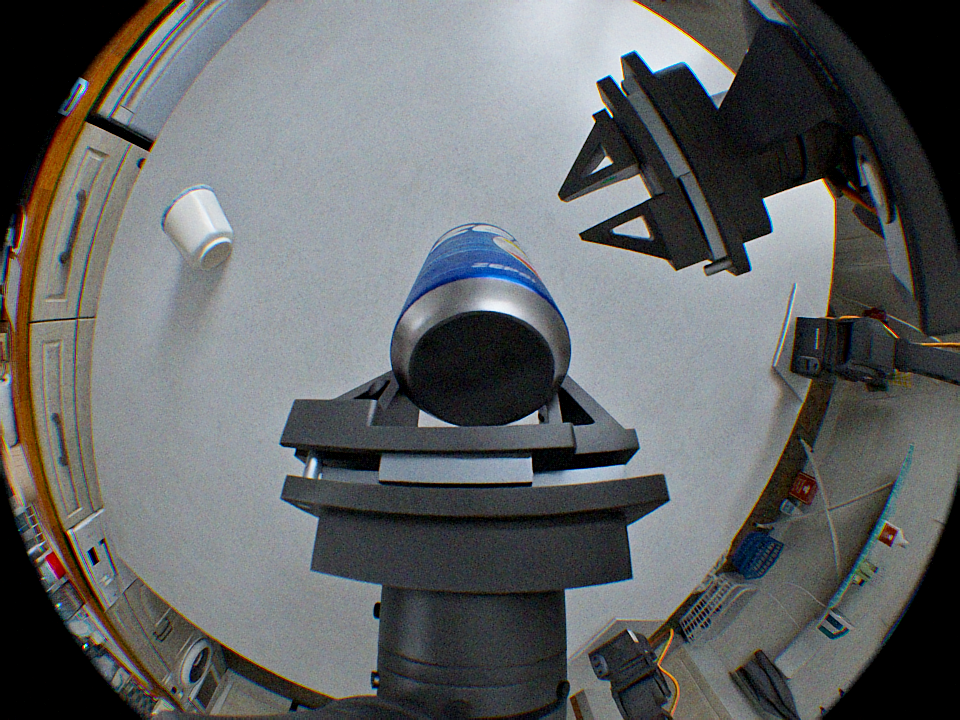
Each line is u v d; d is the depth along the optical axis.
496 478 0.074
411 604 0.059
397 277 0.301
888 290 0.632
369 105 0.268
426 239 0.298
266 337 0.297
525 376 0.104
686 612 1.425
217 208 0.235
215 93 0.230
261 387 0.303
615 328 0.326
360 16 0.236
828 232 0.342
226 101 0.238
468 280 0.087
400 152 0.282
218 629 0.355
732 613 1.268
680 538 0.383
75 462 0.268
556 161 0.296
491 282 0.087
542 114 0.286
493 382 0.107
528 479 0.073
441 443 0.078
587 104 0.287
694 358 0.340
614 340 0.328
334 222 0.287
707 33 0.433
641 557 0.380
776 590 1.075
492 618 0.055
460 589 0.058
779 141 0.055
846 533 0.777
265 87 0.244
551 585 0.057
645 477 0.067
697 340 0.338
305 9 0.217
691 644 1.191
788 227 0.330
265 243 0.282
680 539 0.383
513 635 0.053
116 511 0.299
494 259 0.102
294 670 0.381
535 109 0.284
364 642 0.369
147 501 0.305
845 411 1.144
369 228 0.292
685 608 1.412
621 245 0.129
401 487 0.071
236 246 0.278
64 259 0.172
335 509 0.071
